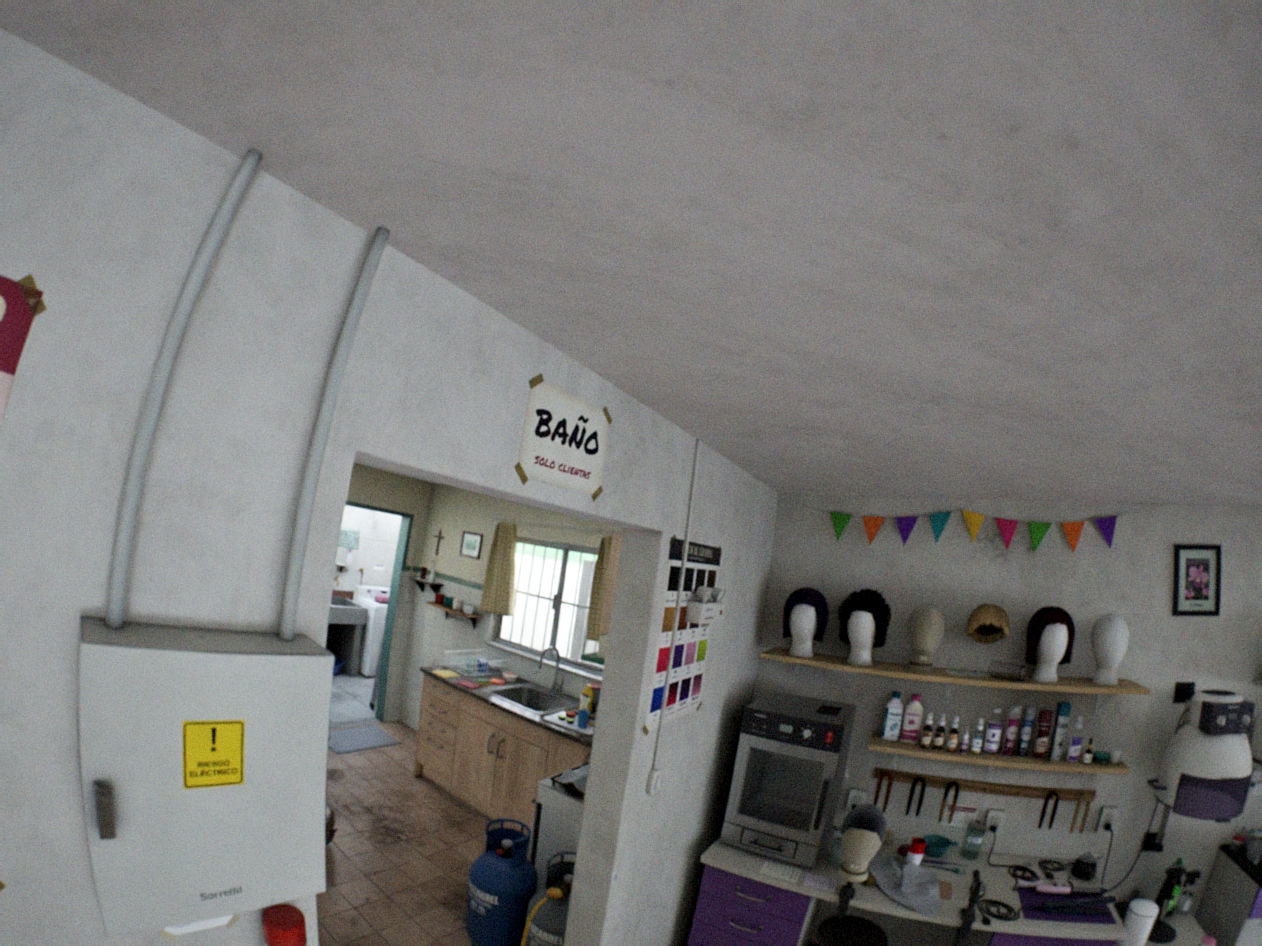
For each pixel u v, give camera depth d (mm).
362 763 3205
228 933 405
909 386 953
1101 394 771
